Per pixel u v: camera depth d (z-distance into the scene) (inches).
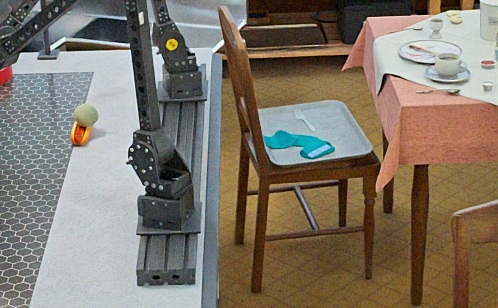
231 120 216.34
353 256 172.70
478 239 109.13
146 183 103.79
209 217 110.11
